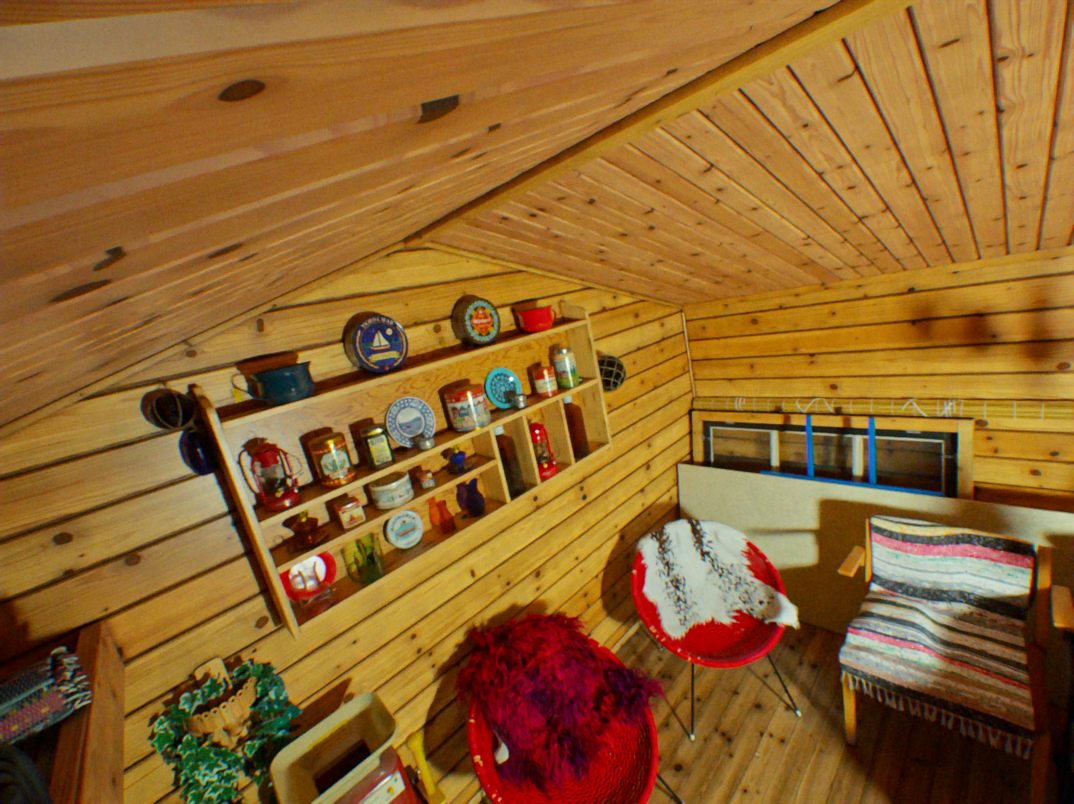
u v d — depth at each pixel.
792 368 2.666
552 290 2.221
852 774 1.753
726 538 2.362
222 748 1.291
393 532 1.625
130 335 0.562
